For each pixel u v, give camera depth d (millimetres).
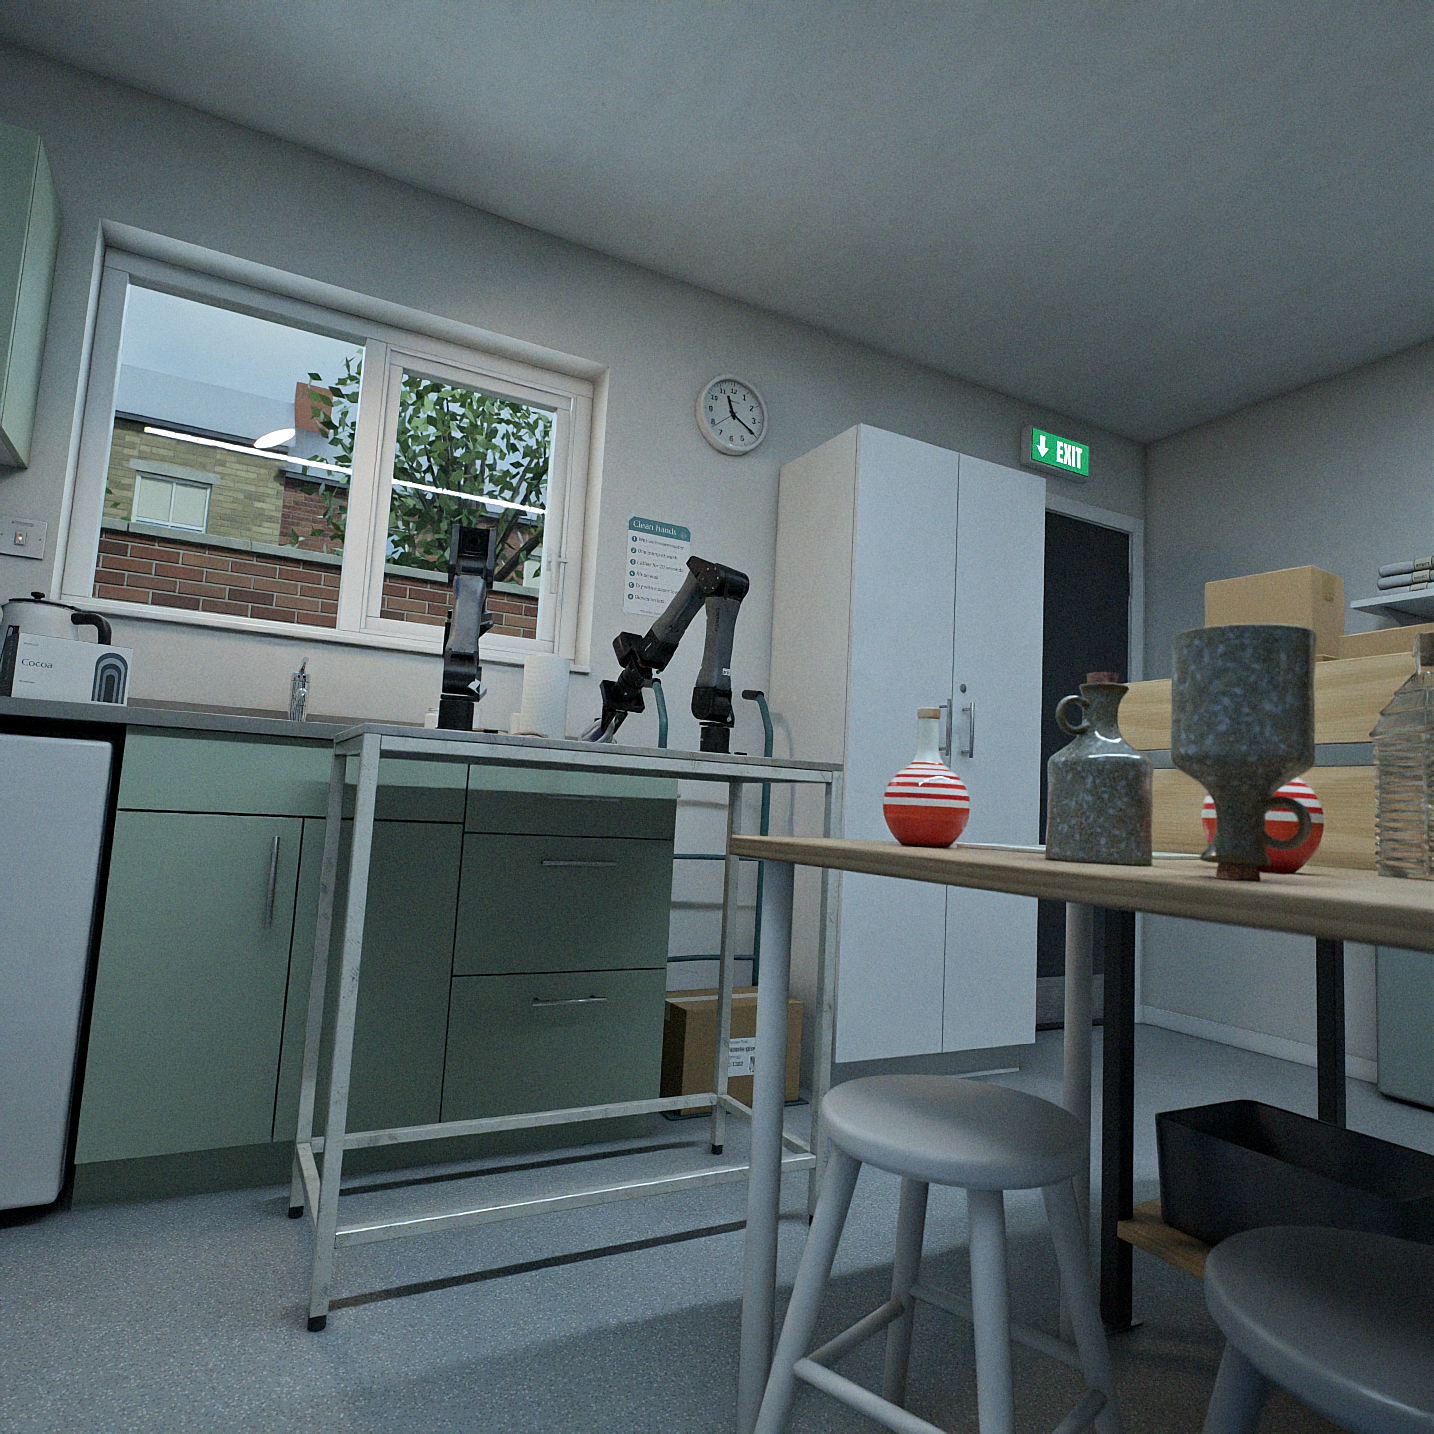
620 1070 2089
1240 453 3641
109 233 2275
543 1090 2002
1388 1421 541
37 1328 1295
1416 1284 692
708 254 2818
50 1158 1584
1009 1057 2911
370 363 2613
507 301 2683
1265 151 2274
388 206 2537
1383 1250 744
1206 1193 1385
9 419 1907
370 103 2273
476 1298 1433
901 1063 2708
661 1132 2205
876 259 2798
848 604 2672
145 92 2273
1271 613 1498
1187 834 1376
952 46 2015
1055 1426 1200
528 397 2848
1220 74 2051
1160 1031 3620
